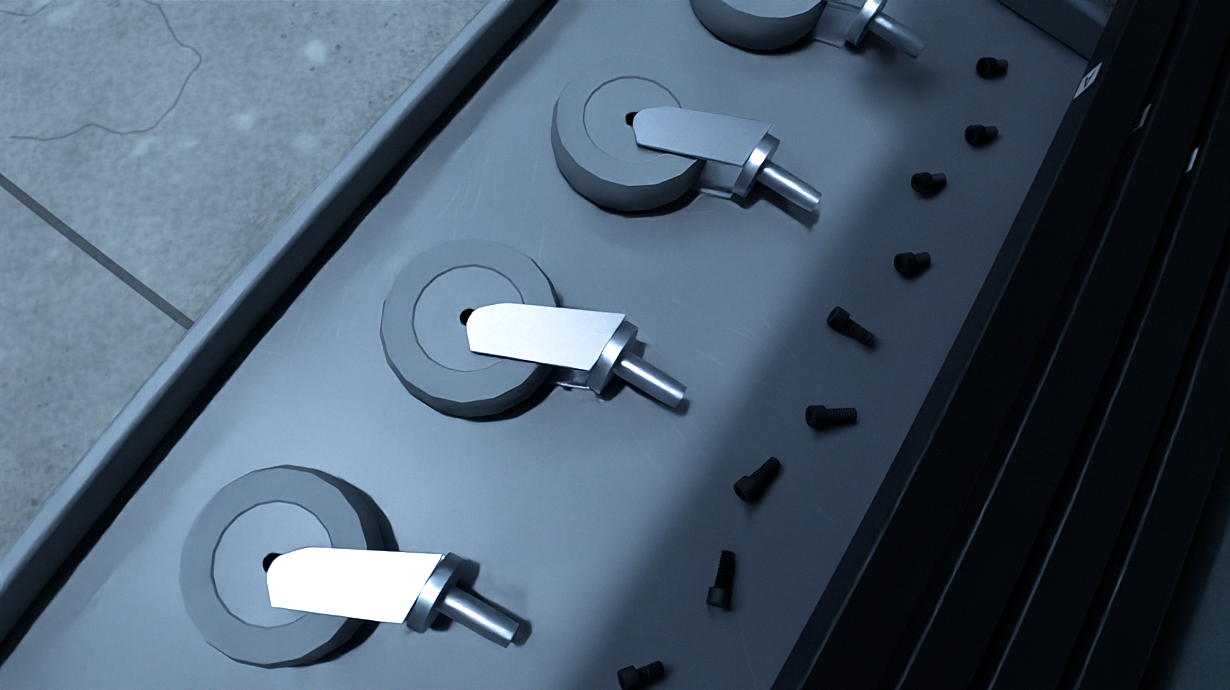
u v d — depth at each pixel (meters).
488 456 0.313
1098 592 0.282
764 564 0.313
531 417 0.320
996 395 0.291
